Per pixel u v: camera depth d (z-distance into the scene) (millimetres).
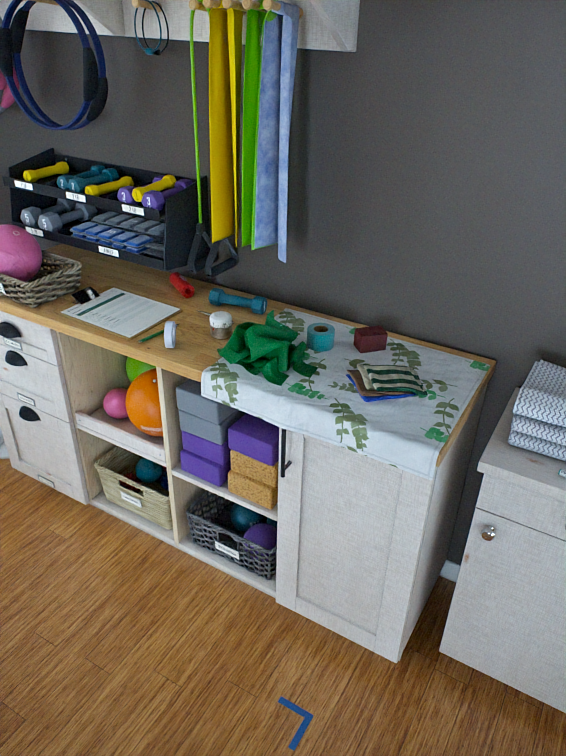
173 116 1837
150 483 2324
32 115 1946
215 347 1679
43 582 2064
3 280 1865
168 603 2002
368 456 1398
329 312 1870
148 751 1616
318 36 1496
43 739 1637
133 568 2119
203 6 1550
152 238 1922
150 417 1890
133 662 1826
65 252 2249
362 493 1519
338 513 1596
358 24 1455
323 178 1680
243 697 1742
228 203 1788
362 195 1644
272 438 1682
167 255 1816
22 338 1979
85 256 2219
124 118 1933
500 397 1707
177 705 1720
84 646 1868
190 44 1611
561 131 1342
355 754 1618
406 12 1391
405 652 1869
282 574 1828
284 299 1935
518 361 1632
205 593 2038
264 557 1899
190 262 1877
